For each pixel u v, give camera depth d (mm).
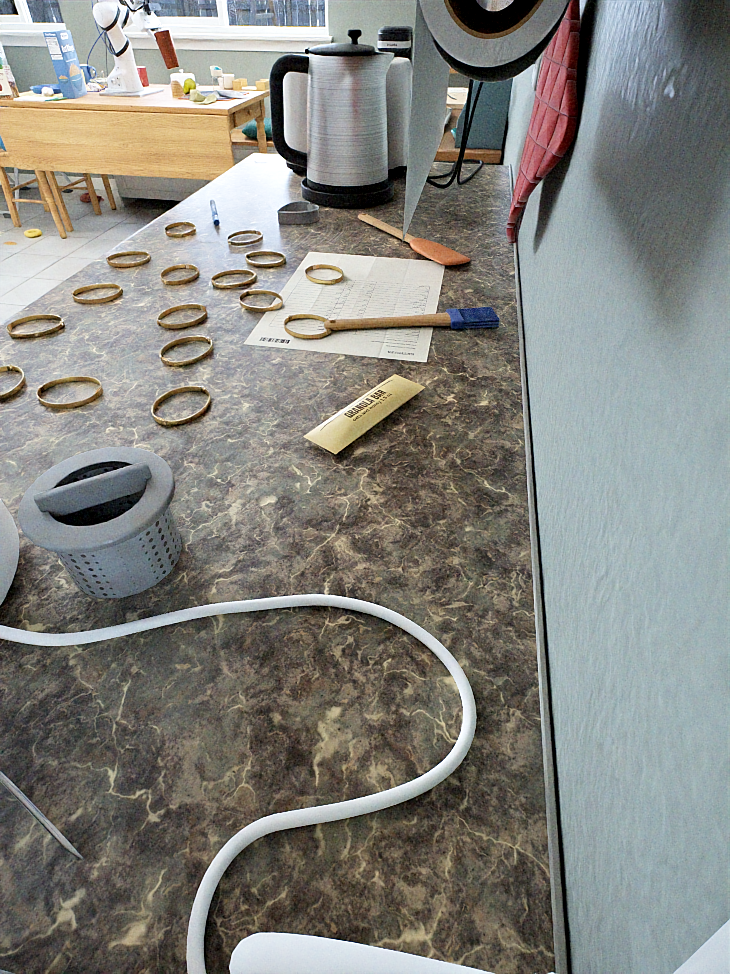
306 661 318
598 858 206
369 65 857
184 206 977
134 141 2910
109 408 509
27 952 222
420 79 246
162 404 514
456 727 290
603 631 234
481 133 1594
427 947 224
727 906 127
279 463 451
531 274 626
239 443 470
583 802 230
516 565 372
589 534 272
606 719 217
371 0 3239
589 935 205
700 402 174
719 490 156
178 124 2811
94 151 2986
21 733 287
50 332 616
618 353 265
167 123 2818
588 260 355
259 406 512
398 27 3089
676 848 153
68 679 310
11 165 3372
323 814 253
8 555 339
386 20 3289
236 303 678
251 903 234
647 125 269
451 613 343
